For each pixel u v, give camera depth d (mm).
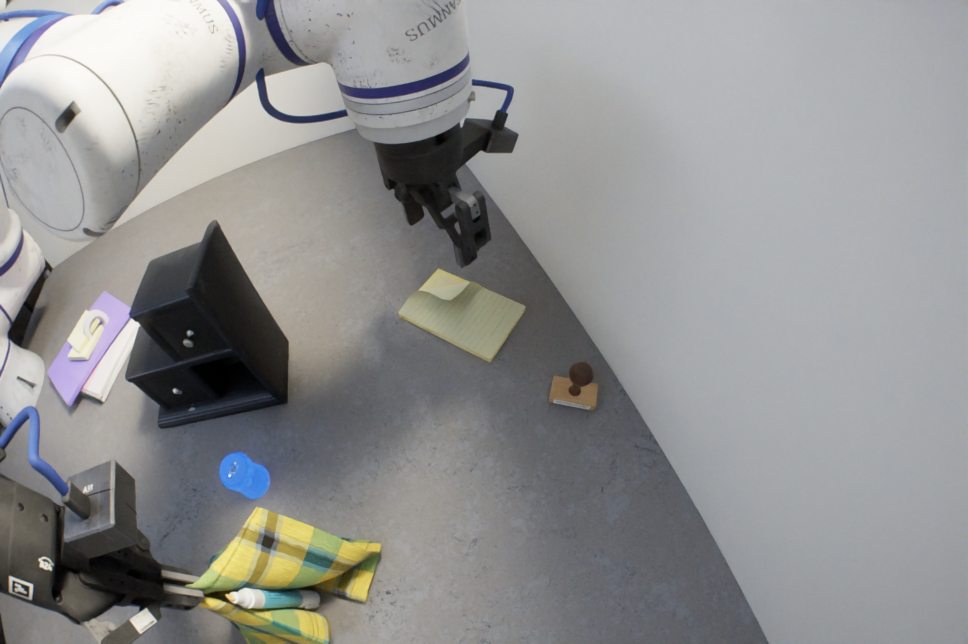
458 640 327
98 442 415
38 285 1661
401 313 557
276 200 748
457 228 678
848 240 167
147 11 88
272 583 255
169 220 739
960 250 95
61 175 82
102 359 487
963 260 95
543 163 498
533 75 429
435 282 592
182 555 346
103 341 492
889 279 146
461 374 512
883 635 141
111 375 476
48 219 97
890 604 143
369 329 552
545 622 338
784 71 160
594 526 400
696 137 254
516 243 657
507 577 368
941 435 120
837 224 171
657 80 263
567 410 484
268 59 188
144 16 87
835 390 202
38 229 571
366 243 658
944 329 115
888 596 147
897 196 126
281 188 775
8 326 380
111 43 74
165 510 376
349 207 720
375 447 452
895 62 91
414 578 365
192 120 142
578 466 442
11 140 59
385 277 611
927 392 130
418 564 375
